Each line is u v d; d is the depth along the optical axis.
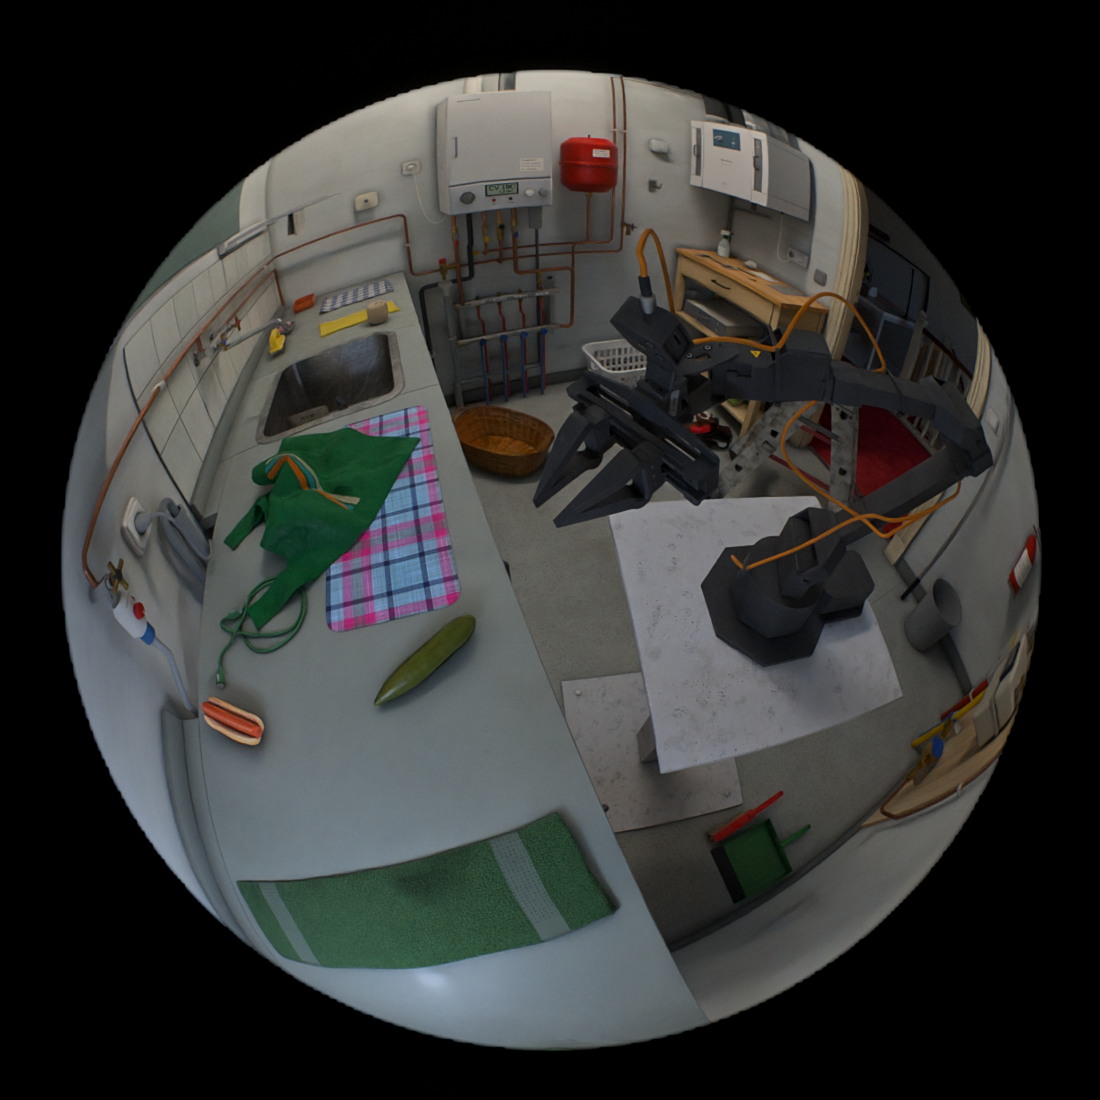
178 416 0.659
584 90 0.992
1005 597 0.986
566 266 1.889
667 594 0.632
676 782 1.258
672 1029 0.214
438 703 0.539
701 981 0.531
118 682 0.338
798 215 1.327
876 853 0.685
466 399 2.463
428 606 0.624
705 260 1.874
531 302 2.117
